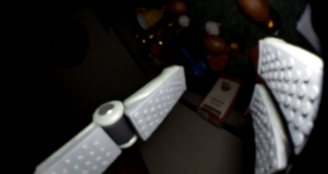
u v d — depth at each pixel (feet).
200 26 0.970
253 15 0.245
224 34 0.777
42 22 1.493
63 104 1.932
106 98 2.541
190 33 1.176
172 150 0.996
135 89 2.908
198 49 1.248
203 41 0.654
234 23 0.613
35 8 1.162
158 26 1.592
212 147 0.756
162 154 1.003
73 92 2.079
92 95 2.347
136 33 2.310
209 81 1.468
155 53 2.069
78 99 2.159
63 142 1.847
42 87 1.558
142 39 1.777
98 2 1.787
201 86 1.672
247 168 0.295
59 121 1.843
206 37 0.623
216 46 0.567
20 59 1.075
